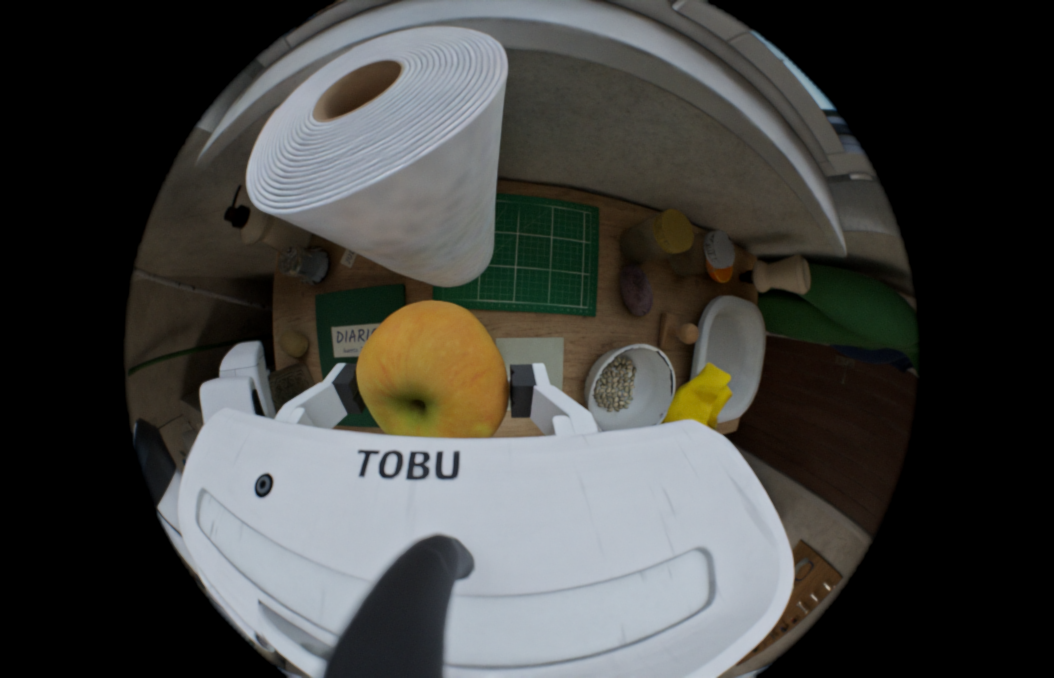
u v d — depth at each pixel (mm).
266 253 488
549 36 55
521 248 327
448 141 55
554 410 84
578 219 330
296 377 279
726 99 60
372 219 73
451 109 51
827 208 90
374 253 114
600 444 59
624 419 381
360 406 93
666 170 235
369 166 51
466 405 81
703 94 67
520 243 326
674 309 377
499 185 310
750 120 65
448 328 81
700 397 301
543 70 112
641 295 321
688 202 301
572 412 79
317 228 67
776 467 881
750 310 350
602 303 359
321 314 288
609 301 360
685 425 64
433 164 61
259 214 153
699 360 345
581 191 327
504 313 343
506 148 242
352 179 51
